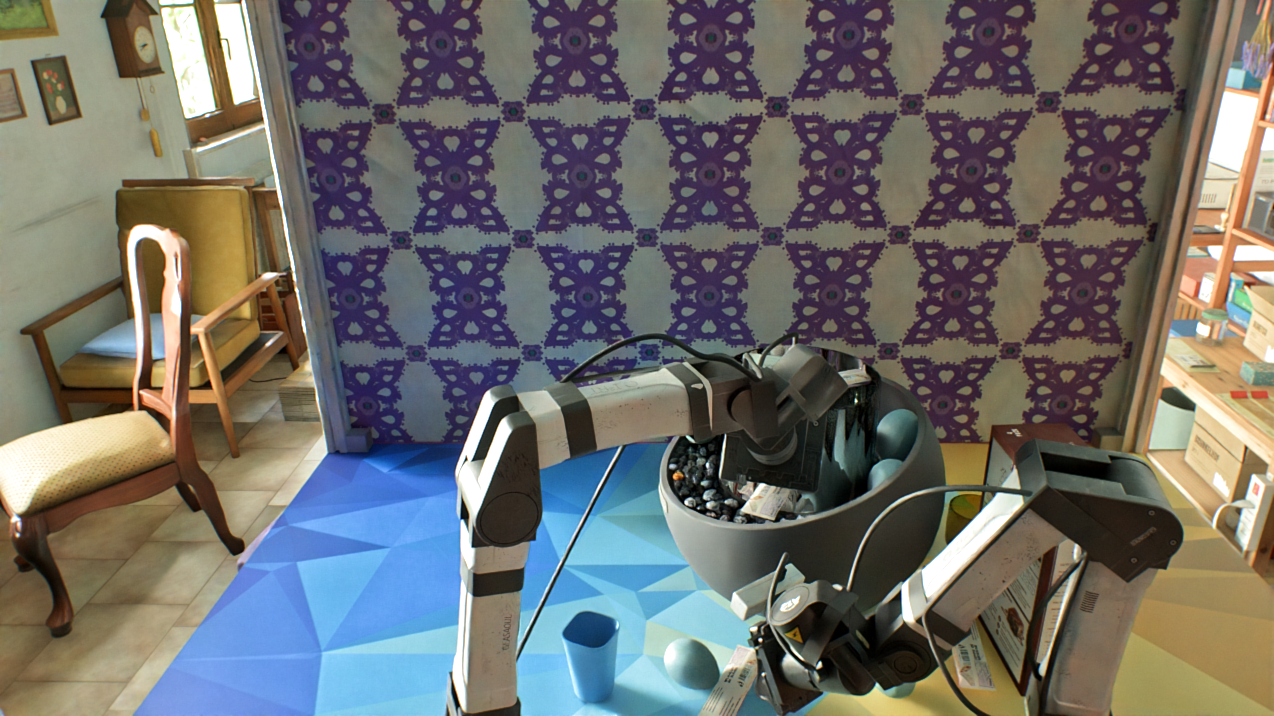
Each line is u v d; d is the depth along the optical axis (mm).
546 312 1640
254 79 3698
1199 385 2676
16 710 2368
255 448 3673
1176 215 1481
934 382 1663
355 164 1546
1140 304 1586
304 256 1584
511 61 1467
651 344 1656
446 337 1668
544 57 1462
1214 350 2909
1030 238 1547
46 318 3456
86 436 2739
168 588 2832
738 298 1613
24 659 2547
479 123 1509
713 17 1427
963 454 1671
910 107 1469
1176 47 1415
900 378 1662
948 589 818
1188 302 4122
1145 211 1520
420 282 1627
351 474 1656
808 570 1102
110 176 3937
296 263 1581
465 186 1553
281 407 4022
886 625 891
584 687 1106
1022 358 1636
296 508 1553
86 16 3783
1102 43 1417
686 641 1136
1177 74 1431
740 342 1647
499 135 1515
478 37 1454
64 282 3641
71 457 2631
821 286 1598
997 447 1165
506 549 833
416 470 1664
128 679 2464
